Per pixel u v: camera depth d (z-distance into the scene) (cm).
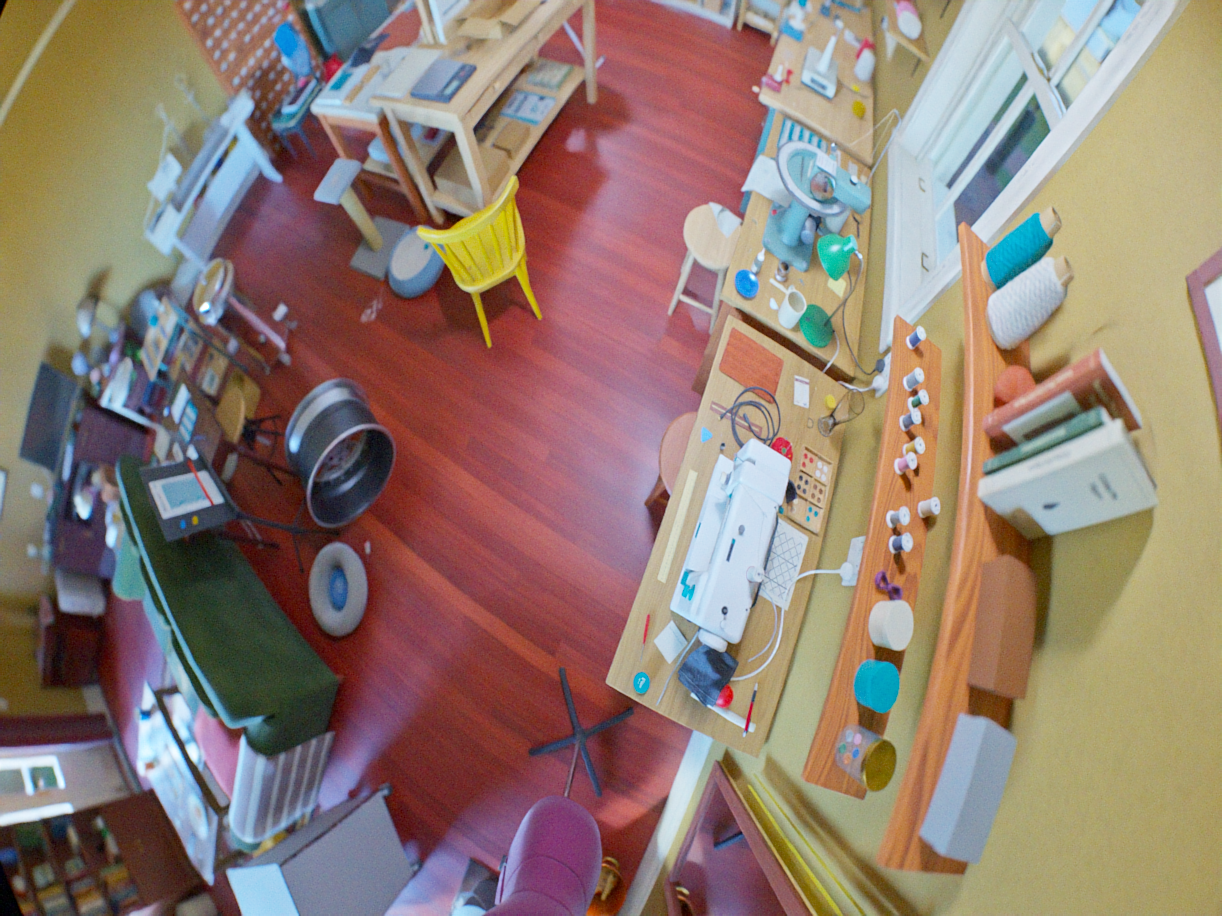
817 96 171.0
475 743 162.4
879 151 159.3
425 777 155.8
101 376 131.1
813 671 96.1
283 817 109.2
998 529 39.8
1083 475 24.8
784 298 137.2
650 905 121.0
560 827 68.9
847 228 148.3
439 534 186.0
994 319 45.6
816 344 131.4
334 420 148.1
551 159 246.3
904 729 54.5
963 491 41.9
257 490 185.0
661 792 160.2
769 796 83.8
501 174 209.1
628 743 166.0
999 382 42.8
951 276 78.5
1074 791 18.3
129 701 129.0
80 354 107.7
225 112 194.2
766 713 104.7
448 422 200.0
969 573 38.4
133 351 156.7
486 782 157.9
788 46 183.2
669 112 262.3
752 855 79.4
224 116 175.6
